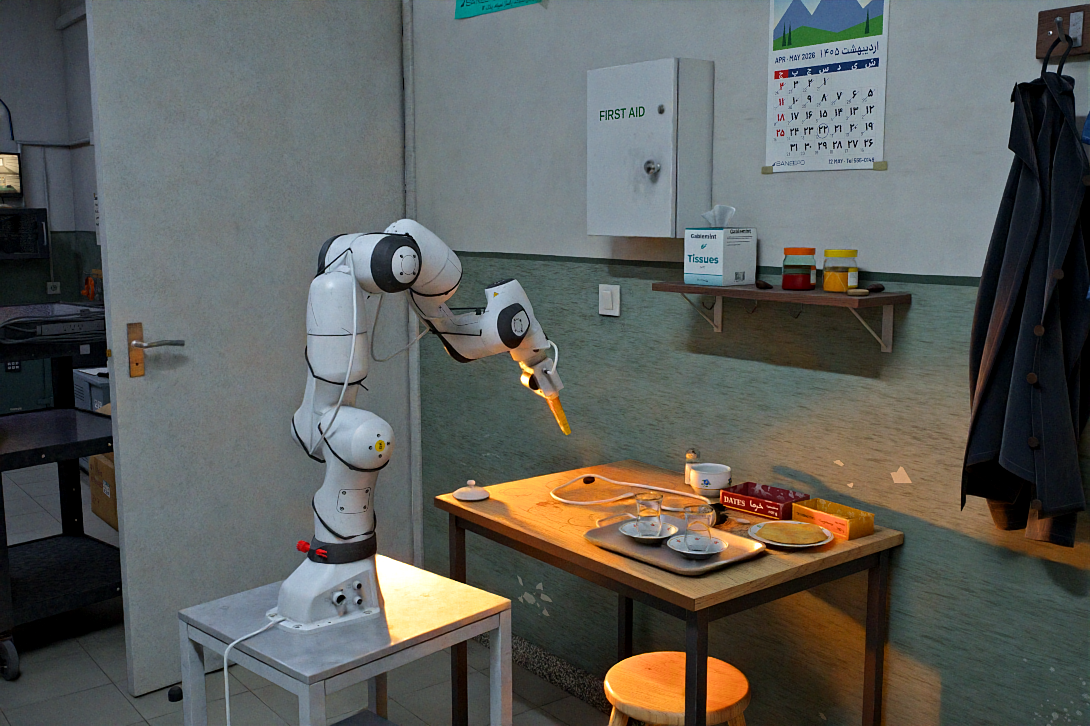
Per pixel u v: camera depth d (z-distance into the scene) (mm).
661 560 1932
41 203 6737
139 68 2898
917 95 2057
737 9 2389
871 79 2131
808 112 2259
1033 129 1782
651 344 2709
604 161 2589
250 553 3295
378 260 1932
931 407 2095
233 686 3156
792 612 2422
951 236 2028
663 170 2433
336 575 1968
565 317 2975
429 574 2229
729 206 2342
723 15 2423
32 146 6669
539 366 2389
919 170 2068
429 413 3600
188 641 2020
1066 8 1801
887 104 2111
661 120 2423
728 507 2327
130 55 2877
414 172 3524
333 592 1960
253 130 3159
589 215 2651
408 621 1975
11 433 3479
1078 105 1819
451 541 2454
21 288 6723
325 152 3344
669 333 2654
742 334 2465
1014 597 1993
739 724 2182
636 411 2777
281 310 3288
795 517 2220
